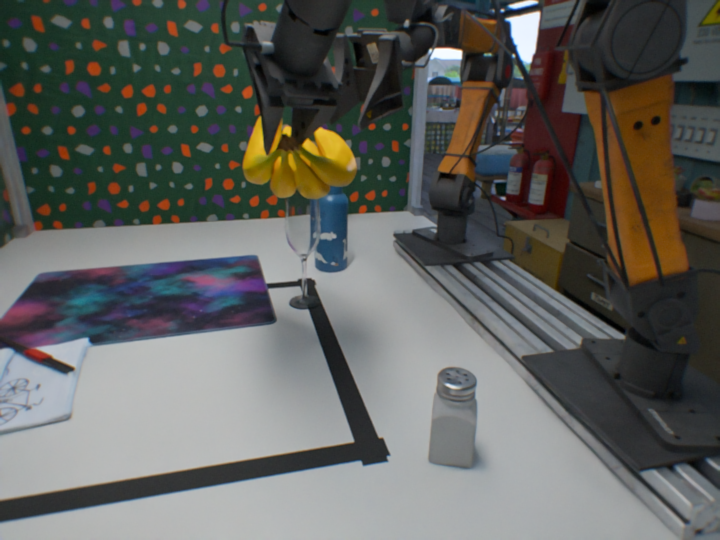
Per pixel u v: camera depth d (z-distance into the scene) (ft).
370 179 4.606
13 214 3.880
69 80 3.735
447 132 27.144
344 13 1.430
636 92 1.350
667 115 1.386
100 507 1.465
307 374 2.137
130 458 1.654
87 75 3.752
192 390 2.018
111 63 3.763
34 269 3.251
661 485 1.431
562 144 8.797
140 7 3.681
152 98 3.917
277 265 3.377
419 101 4.359
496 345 2.322
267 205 4.453
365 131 4.433
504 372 2.171
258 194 4.397
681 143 6.282
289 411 1.898
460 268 3.107
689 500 1.355
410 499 1.507
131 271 3.214
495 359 2.272
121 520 1.423
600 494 1.535
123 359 2.232
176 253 3.580
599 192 6.120
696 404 1.677
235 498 1.502
